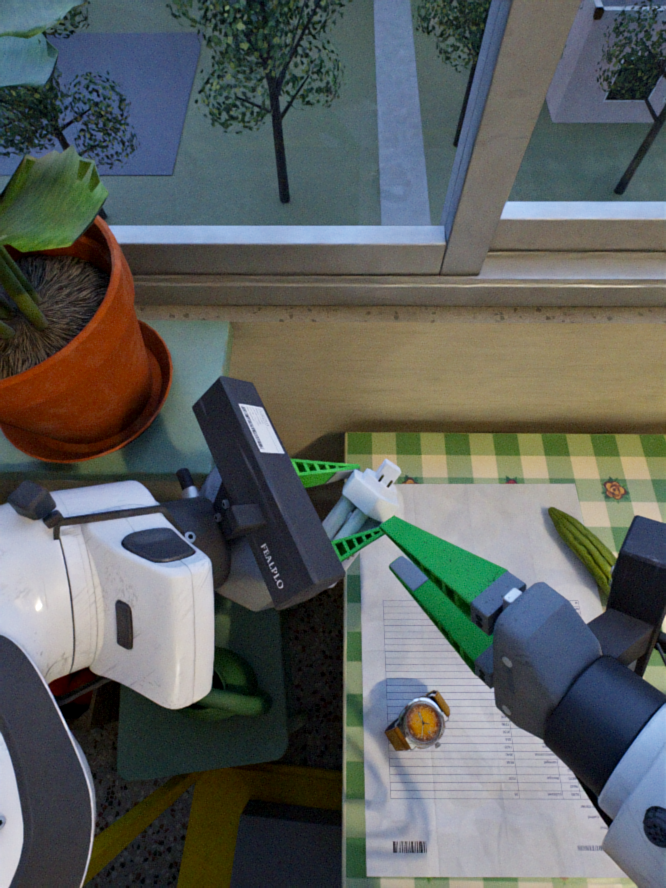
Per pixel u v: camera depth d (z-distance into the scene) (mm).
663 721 198
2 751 146
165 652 185
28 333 337
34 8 182
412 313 480
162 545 201
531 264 465
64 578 194
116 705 987
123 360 349
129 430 419
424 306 484
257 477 231
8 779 144
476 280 453
